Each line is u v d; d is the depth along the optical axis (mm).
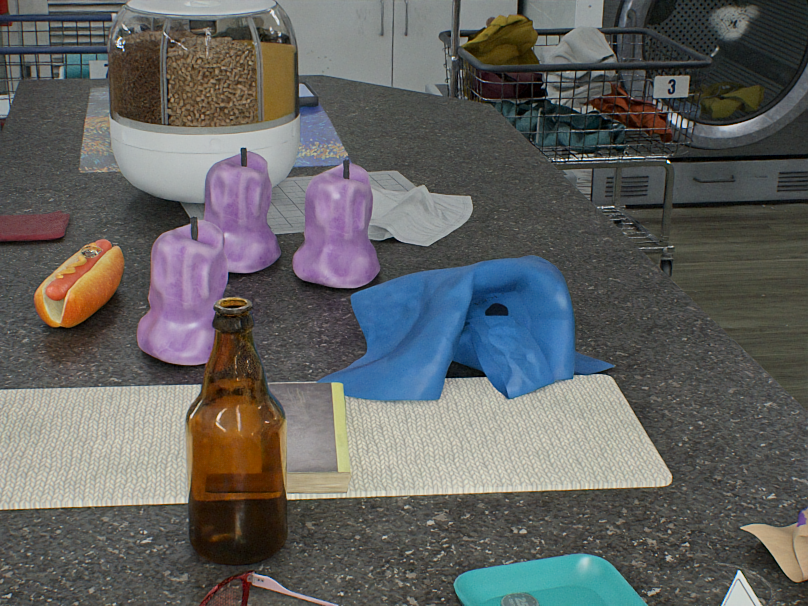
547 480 1085
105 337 1346
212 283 1283
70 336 1347
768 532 1005
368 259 1490
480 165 1952
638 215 4912
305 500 1057
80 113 2189
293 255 1580
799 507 1062
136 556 978
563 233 1675
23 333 1351
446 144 2056
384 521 1030
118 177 1860
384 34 5270
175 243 1265
